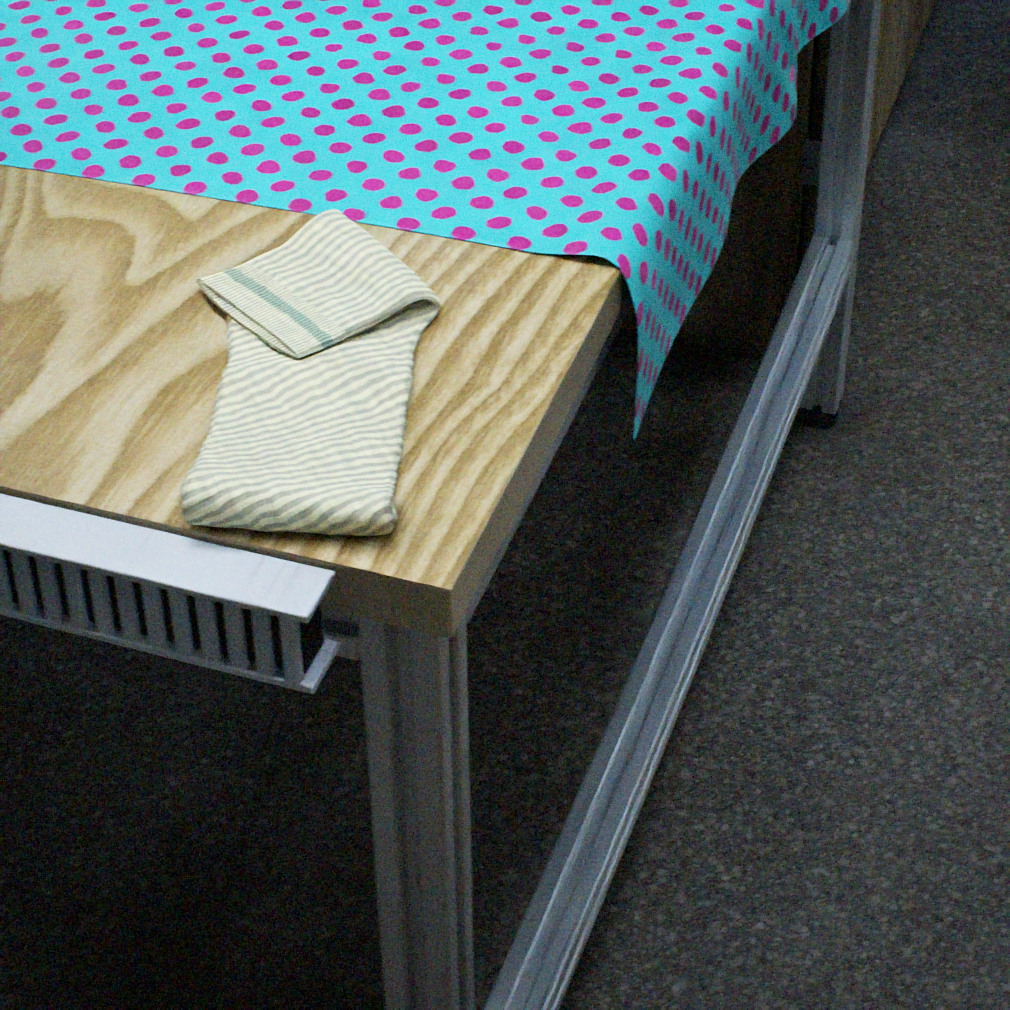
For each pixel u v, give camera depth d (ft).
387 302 3.471
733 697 6.176
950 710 6.127
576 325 3.497
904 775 5.944
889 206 8.063
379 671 3.234
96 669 6.267
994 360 7.352
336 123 3.963
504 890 5.657
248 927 5.563
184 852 5.753
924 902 5.606
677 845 5.768
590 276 3.599
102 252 3.664
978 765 5.967
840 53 6.236
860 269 7.753
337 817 5.848
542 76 4.087
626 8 4.292
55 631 6.385
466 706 3.382
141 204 3.773
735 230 7.074
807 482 6.876
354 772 5.970
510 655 6.308
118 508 3.169
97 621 3.166
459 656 3.285
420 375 3.401
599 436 7.051
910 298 7.621
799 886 5.656
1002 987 5.389
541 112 3.988
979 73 8.827
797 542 6.665
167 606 3.112
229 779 5.950
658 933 5.545
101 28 4.254
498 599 6.484
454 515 3.155
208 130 3.951
